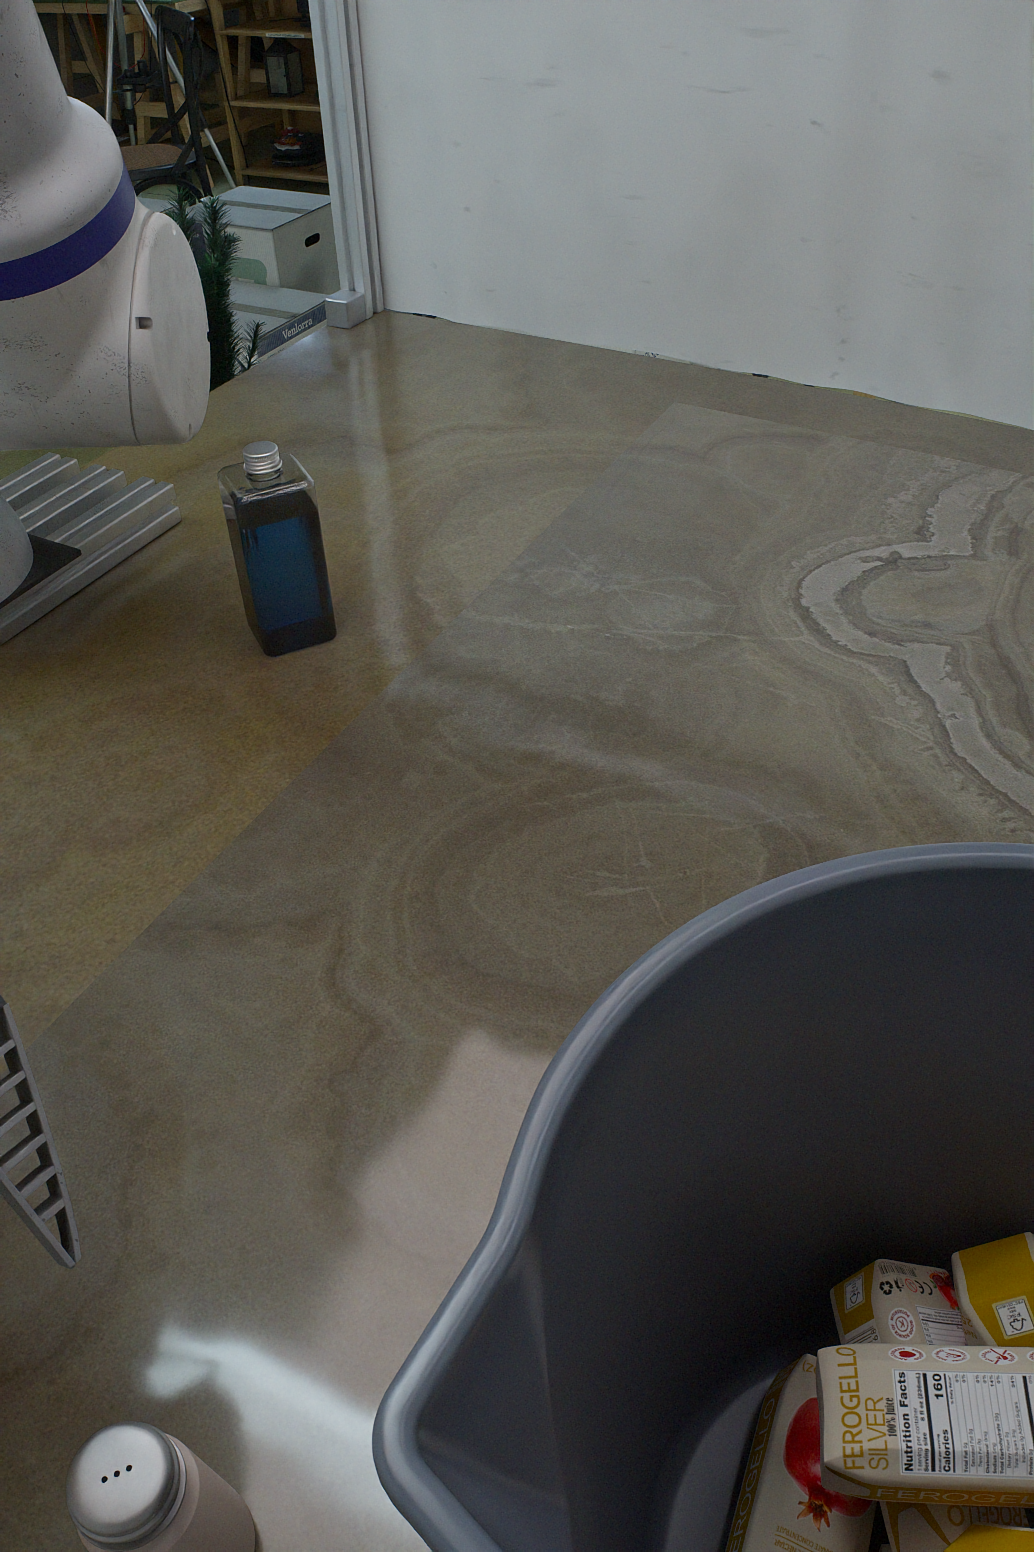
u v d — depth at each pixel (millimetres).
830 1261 473
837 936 361
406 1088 613
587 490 1109
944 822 754
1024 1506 367
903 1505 393
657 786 788
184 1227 555
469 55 1246
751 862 732
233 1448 478
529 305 1404
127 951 688
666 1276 412
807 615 940
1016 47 1000
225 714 861
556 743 825
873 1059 404
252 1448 478
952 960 376
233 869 738
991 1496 361
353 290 1471
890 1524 396
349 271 1451
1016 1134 421
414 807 778
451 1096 608
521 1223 269
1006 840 740
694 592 969
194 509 1103
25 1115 390
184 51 3430
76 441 792
